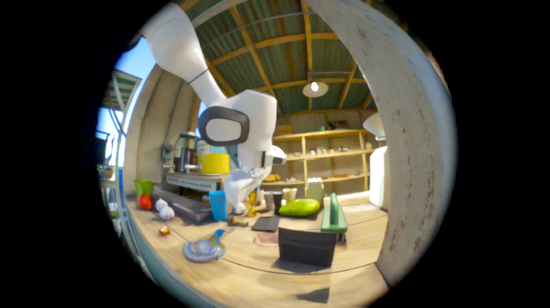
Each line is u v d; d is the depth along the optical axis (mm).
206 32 641
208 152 469
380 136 315
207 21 525
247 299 58
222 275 96
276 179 1792
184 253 118
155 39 65
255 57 990
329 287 69
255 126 232
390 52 58
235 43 868
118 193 304
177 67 145
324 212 280
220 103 201
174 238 152
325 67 1206
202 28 584
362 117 1779
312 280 91
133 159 313
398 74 62
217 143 209
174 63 130
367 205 323
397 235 63
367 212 270
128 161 278
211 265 113
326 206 324
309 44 828
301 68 1267
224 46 867
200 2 198
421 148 52
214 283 75
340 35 146
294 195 495
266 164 289
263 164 279
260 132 240
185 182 460
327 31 716
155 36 61
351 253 128
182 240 157
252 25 684
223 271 106
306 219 330
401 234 57
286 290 78
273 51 1027
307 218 336
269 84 1467
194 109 860
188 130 642
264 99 216
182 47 114
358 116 1838
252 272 115
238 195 253
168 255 91
